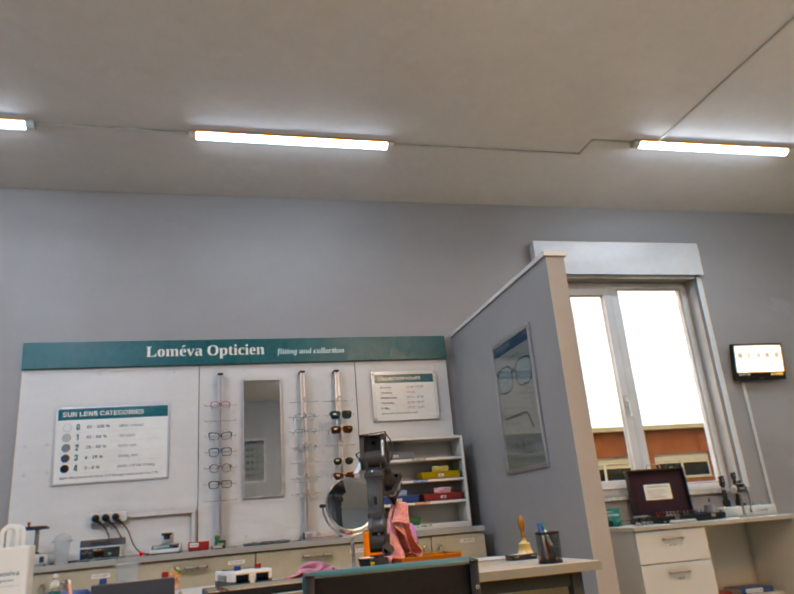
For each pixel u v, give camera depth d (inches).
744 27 135.15
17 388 157.66
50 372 159.20
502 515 152.87
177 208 179.94
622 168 187.37
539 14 126.52
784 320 213.89
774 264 219.96
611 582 114.85
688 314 211.31
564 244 200.68
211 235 179.75
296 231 185.65
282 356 171.99
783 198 215.77
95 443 156.35
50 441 154.69
